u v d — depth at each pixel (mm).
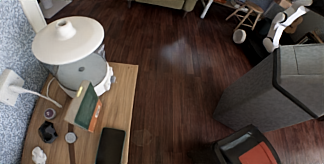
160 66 1225
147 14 1596
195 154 746
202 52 1450
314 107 509
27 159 292
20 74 316
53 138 339
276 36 1355
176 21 1646
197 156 727
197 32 1622
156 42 1369
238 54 1600
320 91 442
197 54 1415
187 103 1099
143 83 1100
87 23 309
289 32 2197
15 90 259
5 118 257
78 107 272
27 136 328
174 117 1014
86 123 332
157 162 821
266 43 1422
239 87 941
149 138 894
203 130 1010
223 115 962
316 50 530
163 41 1399
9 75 250
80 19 312
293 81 499
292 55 598
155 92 1085
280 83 542
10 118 277
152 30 1453
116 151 385
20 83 296
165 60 1273
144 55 1248
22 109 333
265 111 716
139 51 1259
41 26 361
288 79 515
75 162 338
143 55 1246
